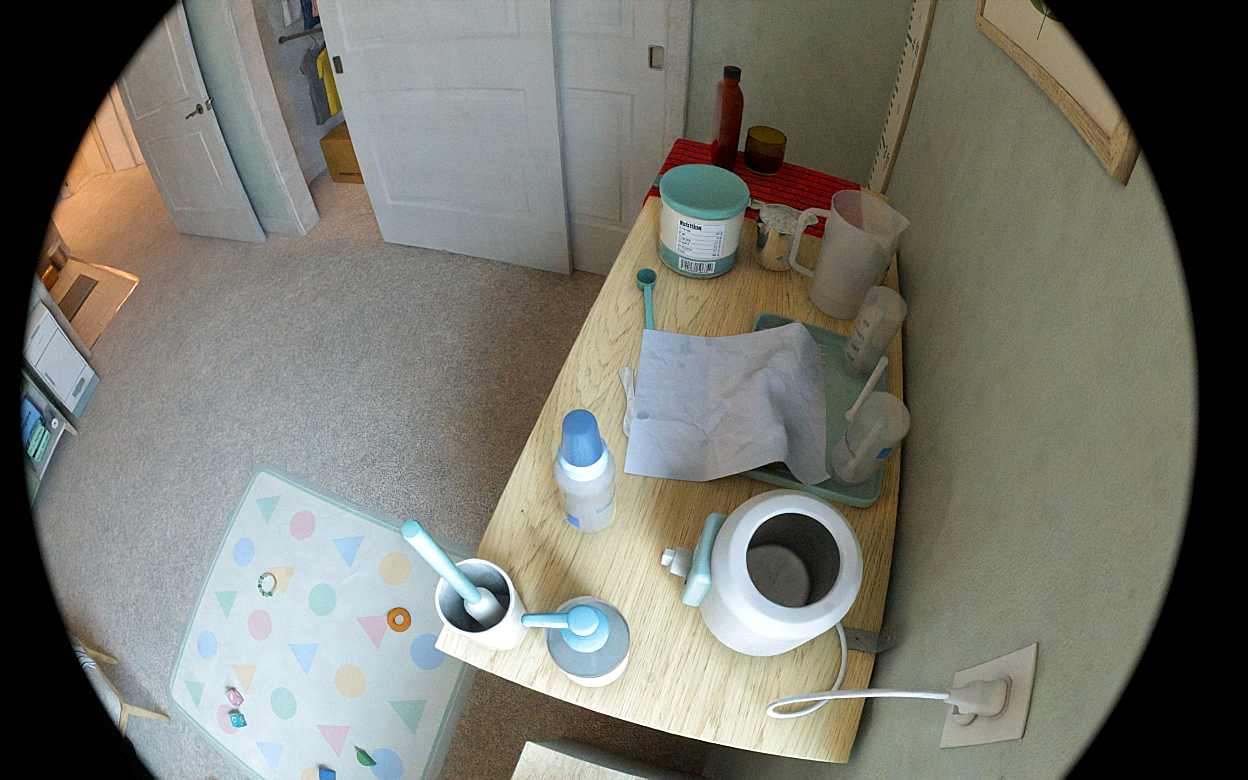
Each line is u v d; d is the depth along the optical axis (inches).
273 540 58.05
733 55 45.65
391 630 52.85
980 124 19.84
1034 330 14.24
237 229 90.39
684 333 29.37
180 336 79.36
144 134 70.74
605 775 25.90
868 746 16.98
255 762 41.15
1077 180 11.00
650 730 47.60
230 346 77.02
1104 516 8.41
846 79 43.01
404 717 47.30
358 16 50.97
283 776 40.89
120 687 41.92
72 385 65.28
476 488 63.12
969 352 20.08
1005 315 16.82
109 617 47.95
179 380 73.28
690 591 18.84
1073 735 6.14
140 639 47.37
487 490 62.98
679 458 25.18
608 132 60.95
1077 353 11.19
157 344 78.69
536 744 27.02
